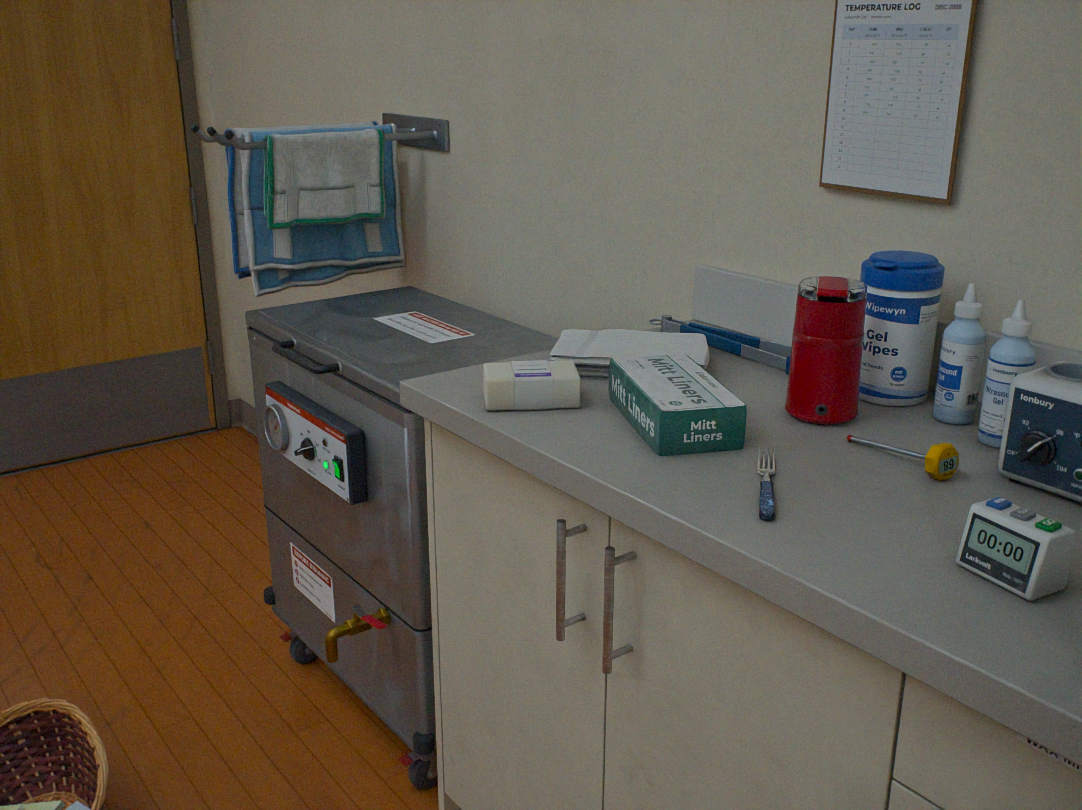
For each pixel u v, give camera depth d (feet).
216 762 7.109
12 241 11.092
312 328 6.947
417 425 5.801
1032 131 4.548
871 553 3.512
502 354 6.392
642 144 6.482
